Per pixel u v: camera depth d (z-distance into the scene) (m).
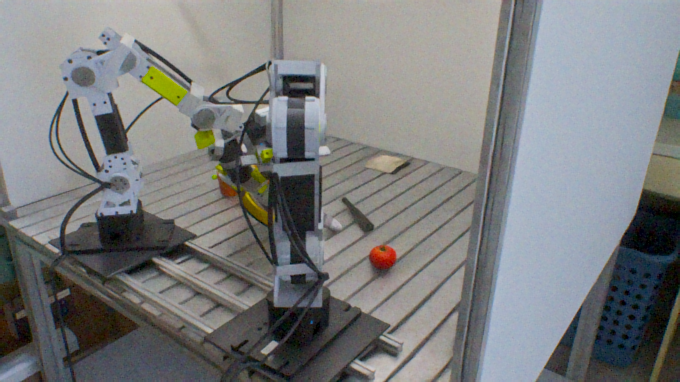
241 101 0.982
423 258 1.222
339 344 0.912
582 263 0.949
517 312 0.652
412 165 1.746
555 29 0.484
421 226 1.363
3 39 1.291
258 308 0.999
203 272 1.154
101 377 1.622
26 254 1.424
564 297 0.892
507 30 0.465
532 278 0.668
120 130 1.112
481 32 1.545
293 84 0.967
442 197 1.524
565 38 0.515
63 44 1.405
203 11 1.725
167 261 1.153
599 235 1.024
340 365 0.866
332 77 1.917
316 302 0.876
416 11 1.646
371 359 0.918
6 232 1.401
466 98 1.634
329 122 1.988
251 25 1.900
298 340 0.888
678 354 2.112
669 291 2.298
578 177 0.731
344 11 1.802
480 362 0.591
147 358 1.699
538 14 0.446
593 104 0.687
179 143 1.785
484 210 0.534
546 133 0.548
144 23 1.572
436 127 1.726
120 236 1.183
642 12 0.788
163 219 1.294
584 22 0.554
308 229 0.862
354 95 1.883
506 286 0.579
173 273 1.132
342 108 1.932
